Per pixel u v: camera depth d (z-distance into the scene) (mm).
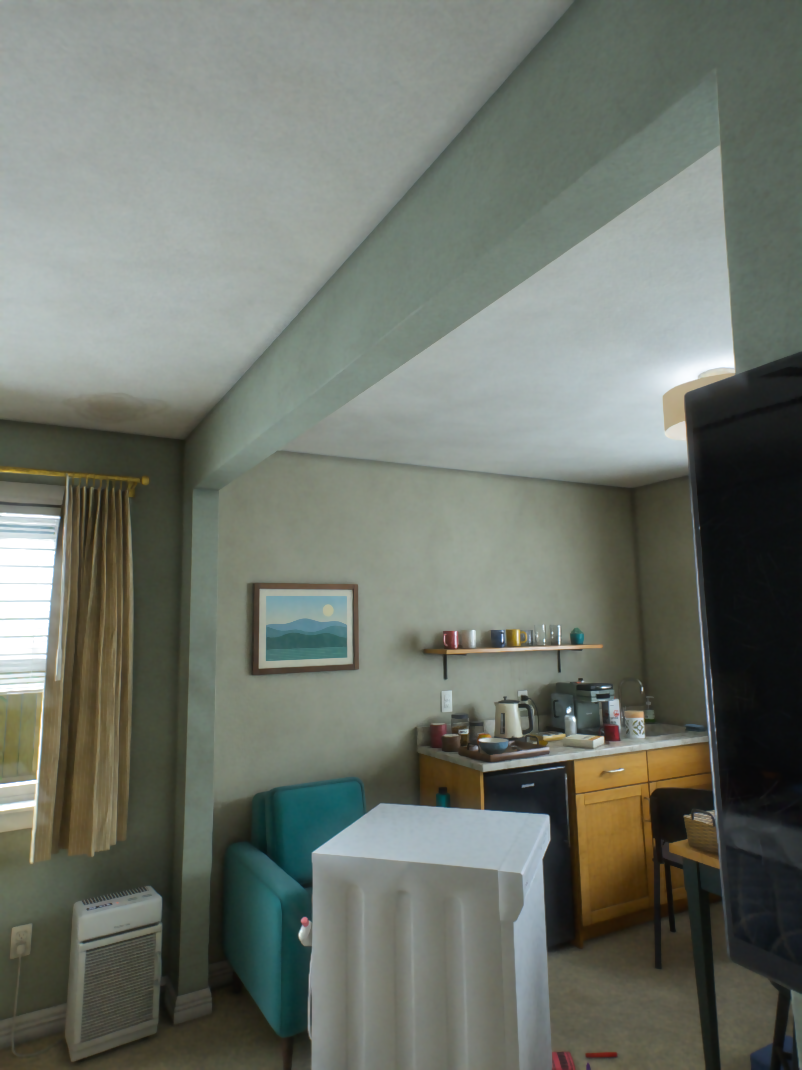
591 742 3628
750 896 625
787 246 736
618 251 1734
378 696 3704
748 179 780
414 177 1433
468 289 1335
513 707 3830
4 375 2500
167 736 3176
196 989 2932
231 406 2641
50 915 2887
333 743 3552
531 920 2224
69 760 2916
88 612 2936
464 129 1294
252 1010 2950
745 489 644
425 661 3867
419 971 2013
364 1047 2037
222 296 1926
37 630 3011
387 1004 2030
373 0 1038
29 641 3001
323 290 1872
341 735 3578
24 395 2710
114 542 3031
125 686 3036
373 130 1299
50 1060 2670
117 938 2734
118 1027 2706
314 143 1330
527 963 2111
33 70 1161
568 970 3229
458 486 4117
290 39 1102
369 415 3026
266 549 3504
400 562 3866
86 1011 2656
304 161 1380
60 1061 2661
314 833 3138
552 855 3430
